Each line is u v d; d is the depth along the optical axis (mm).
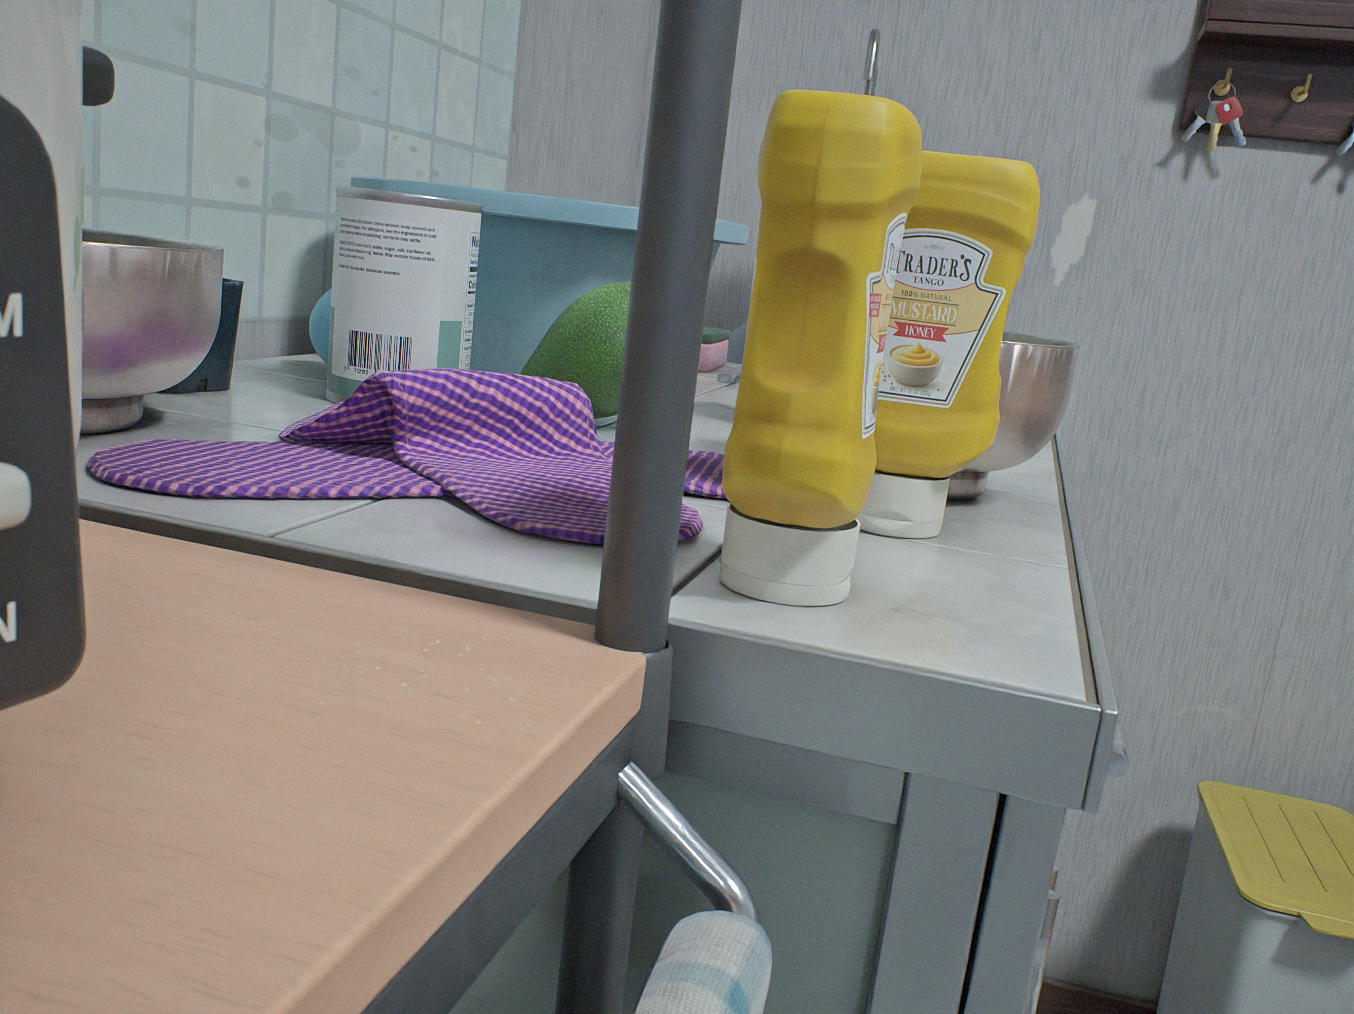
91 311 435
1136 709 1405
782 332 332
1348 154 1239
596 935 320
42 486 175
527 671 280
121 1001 151
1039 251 1340
